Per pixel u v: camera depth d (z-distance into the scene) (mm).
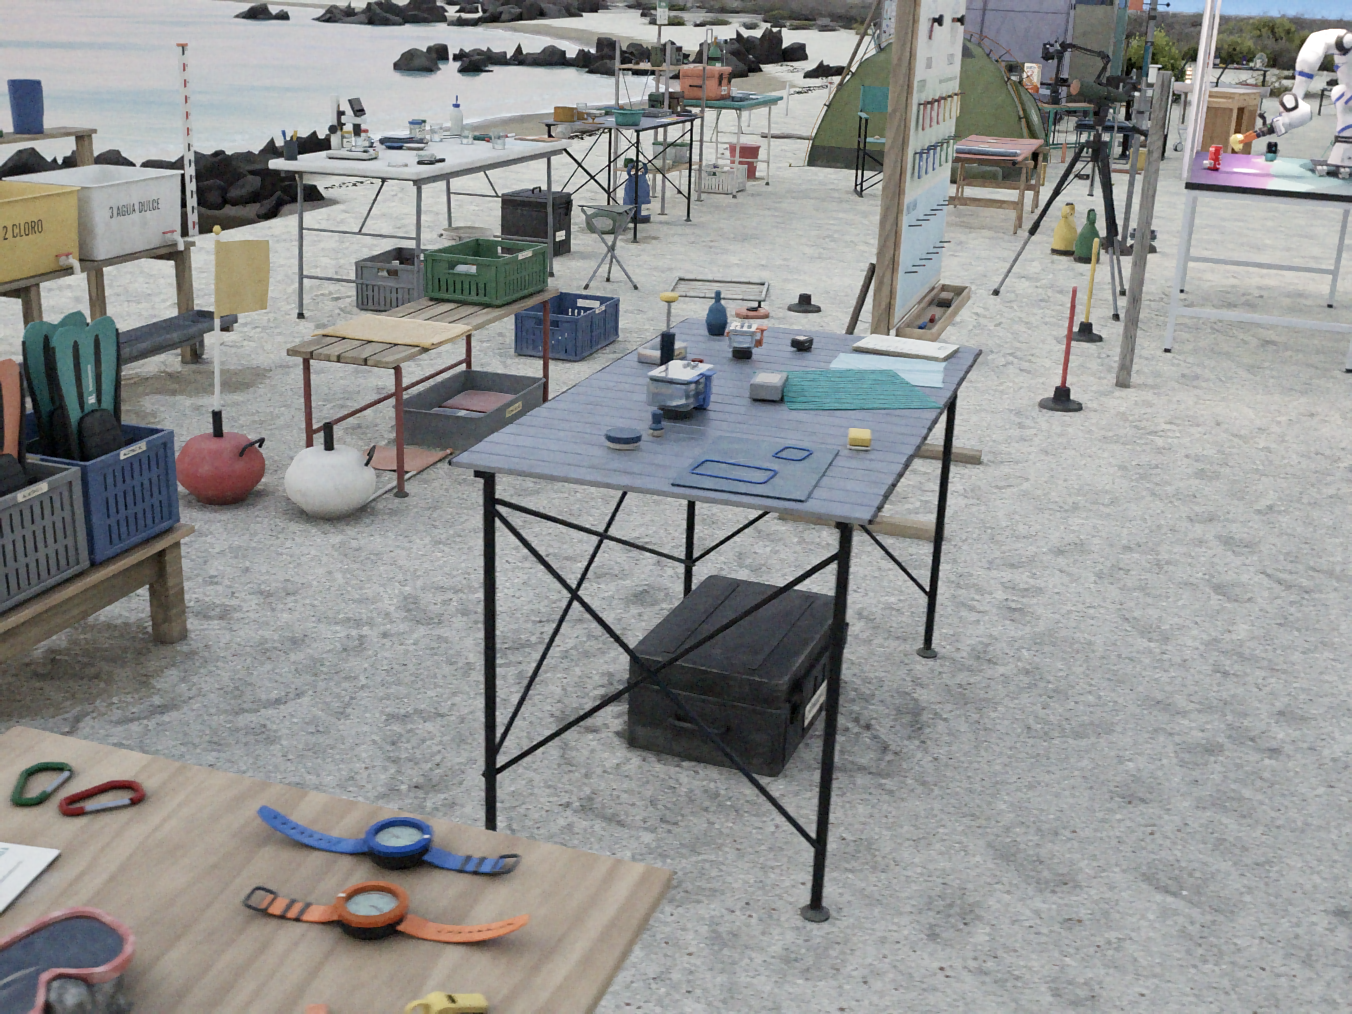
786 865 2747
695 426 2736
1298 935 2588
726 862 2749
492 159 7191
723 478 2433
